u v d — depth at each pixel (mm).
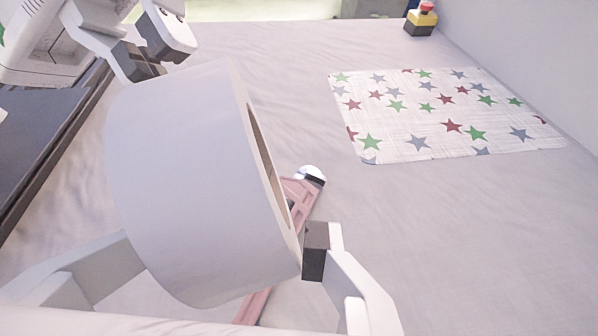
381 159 388
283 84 520
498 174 378
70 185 336
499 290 269
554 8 449
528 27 496
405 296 261
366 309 57
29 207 312
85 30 109
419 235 307
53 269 62
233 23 724
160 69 117
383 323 54
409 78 553
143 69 107
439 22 744
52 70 134
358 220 318
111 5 120
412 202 339
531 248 302
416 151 402
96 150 379
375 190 350
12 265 266
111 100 462
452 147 412
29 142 325
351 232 307
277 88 509
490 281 275
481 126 451
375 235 305
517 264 288
